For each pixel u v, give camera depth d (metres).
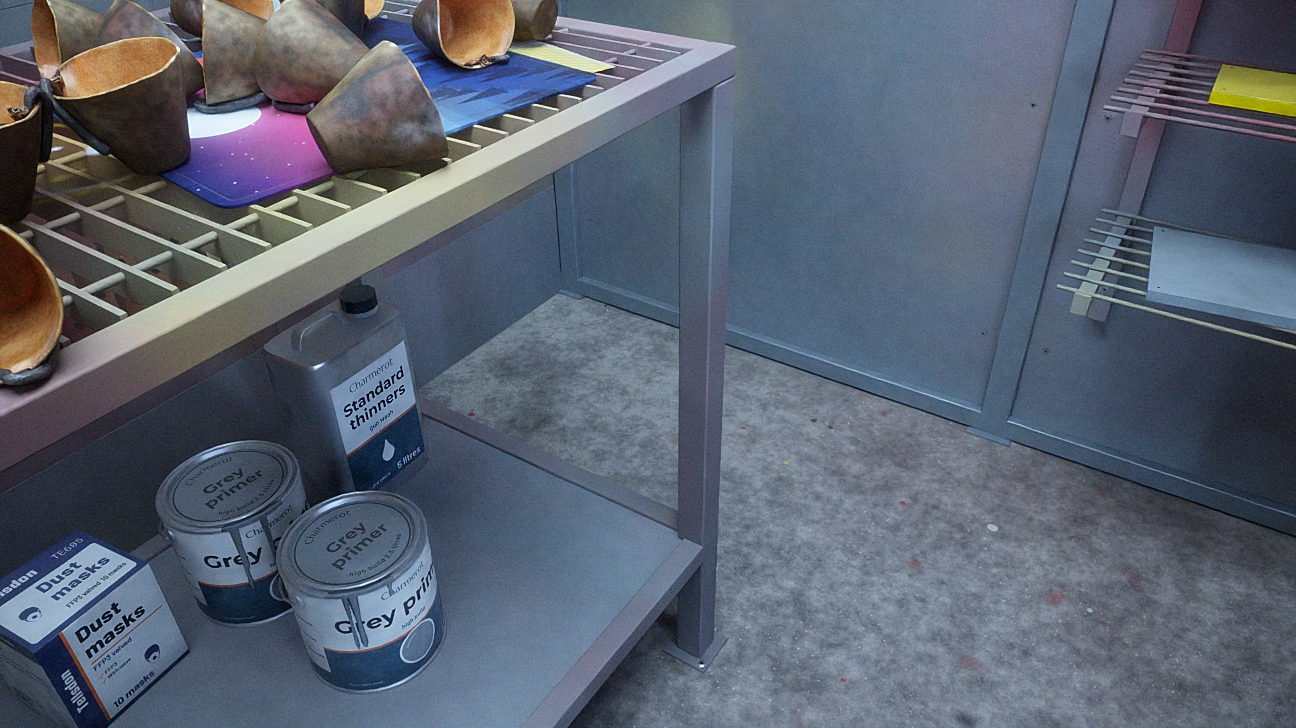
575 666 1.044
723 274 0.998
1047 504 1.581
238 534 1.023
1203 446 1.538
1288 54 1.219
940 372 1.754
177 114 0.602
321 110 0.586
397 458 1.278
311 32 0.678
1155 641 1.341
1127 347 1.530
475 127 0.693
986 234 1.573
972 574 1.452
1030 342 1.623
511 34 0.818
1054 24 1.360
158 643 1.024
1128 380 1.556
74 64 0.604
